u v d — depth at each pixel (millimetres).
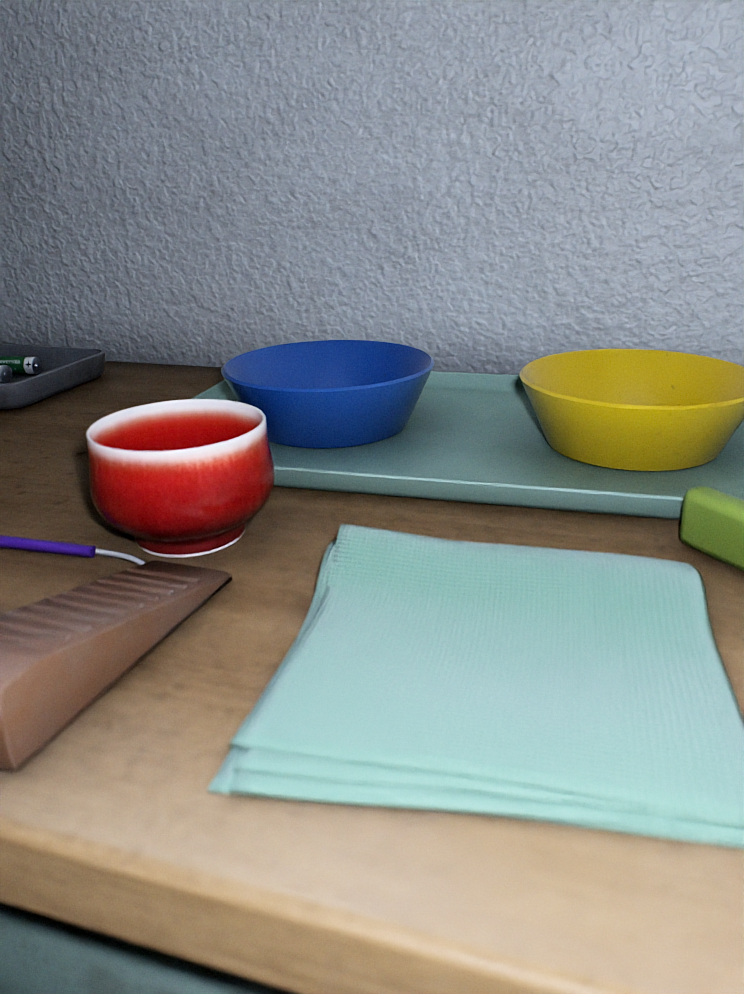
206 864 206
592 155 556
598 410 420
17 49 661
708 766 224
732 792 215
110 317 729
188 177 655
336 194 622
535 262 594
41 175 697
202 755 244
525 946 182
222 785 230
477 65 558
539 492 397
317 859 206
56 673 245
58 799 228
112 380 672
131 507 340
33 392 601
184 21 610
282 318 675
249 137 627
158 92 637
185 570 339
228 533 370
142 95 642
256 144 628
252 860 207
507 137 569
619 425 421
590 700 252
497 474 443
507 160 574
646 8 515
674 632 286
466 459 467
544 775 221
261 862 206
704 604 299
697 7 506
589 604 300
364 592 315
